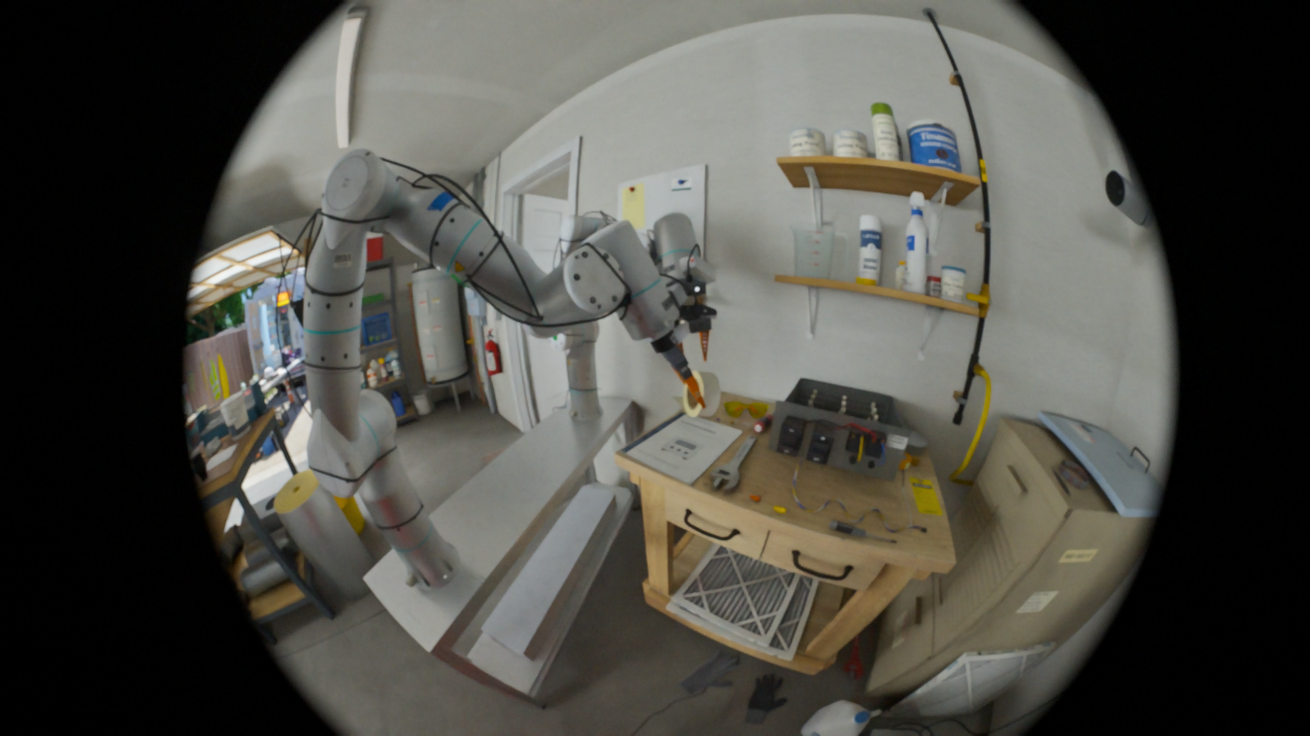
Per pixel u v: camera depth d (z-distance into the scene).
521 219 1.848
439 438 2.019
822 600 0.800
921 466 0.580
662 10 0.499
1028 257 0.367
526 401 2.267
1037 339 0.404
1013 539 0.260
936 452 0.694
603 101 1.015
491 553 0.492
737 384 1.064
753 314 0.960
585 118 1.101
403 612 0.252
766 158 0.769
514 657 0.546
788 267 0.850
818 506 0.508
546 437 1.013
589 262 0.357
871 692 0.424
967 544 0.445
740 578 0.923
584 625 0.847
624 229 0.406
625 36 0.651
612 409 1.271
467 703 0.333
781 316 0.908
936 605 0.437
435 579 0.354
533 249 1.995
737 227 0.902
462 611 0.329
